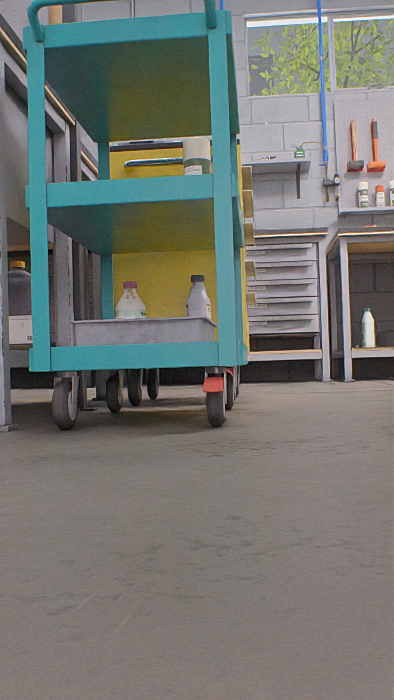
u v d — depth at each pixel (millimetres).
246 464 873
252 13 4685
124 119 1824
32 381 4779
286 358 3970
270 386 3507
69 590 399
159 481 766
